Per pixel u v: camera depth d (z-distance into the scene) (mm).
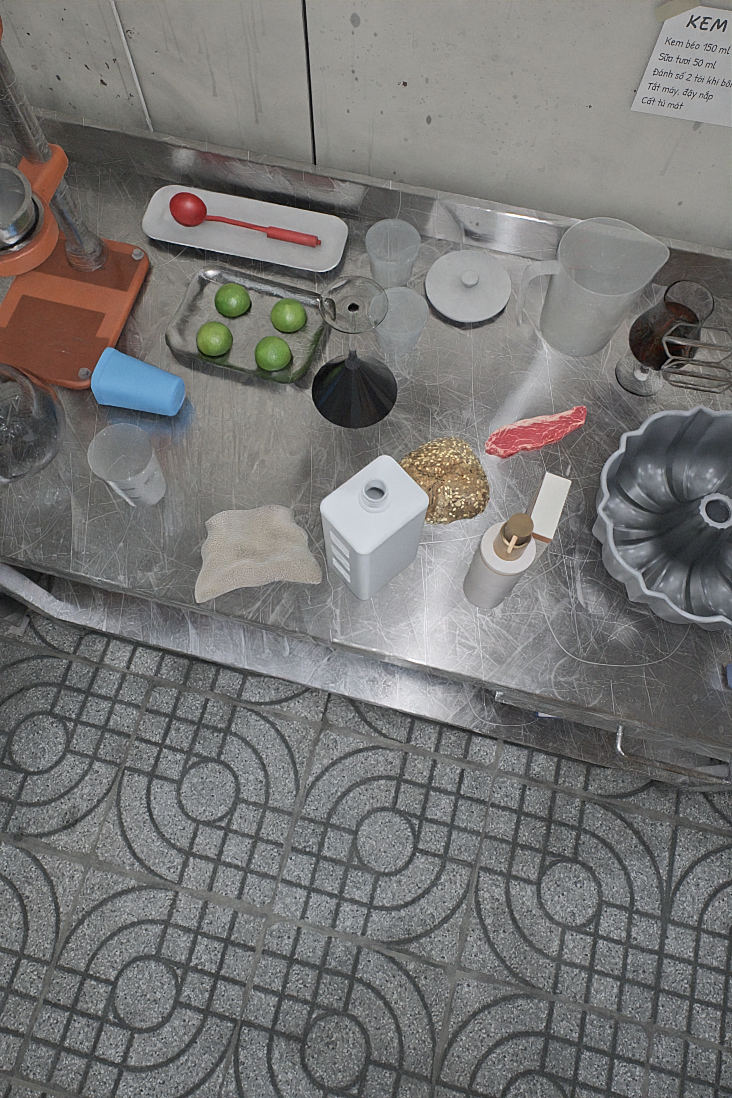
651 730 856
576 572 887
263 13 851
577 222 975
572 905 1546
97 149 1061
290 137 1004
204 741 1654
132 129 1026
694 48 763
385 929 1530
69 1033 1466
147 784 1623
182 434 947
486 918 1537
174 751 1646
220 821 1598
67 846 1580
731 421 860
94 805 1608
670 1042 1465
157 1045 1460
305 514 911
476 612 871
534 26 787
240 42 893
